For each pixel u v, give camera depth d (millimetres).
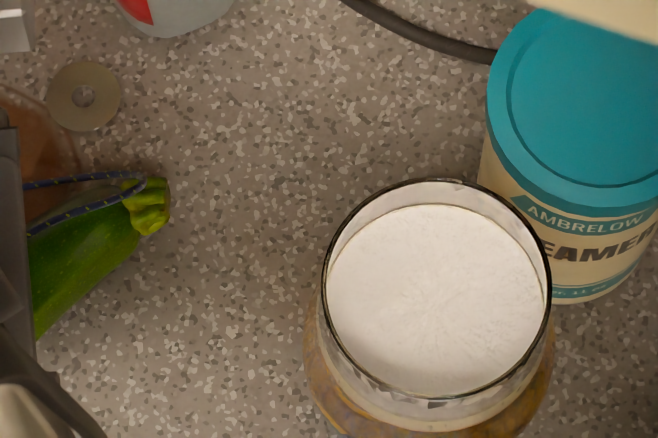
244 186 769
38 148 775
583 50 631
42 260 722
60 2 796
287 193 768
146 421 740
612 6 176
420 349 569
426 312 573
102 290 757
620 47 631
